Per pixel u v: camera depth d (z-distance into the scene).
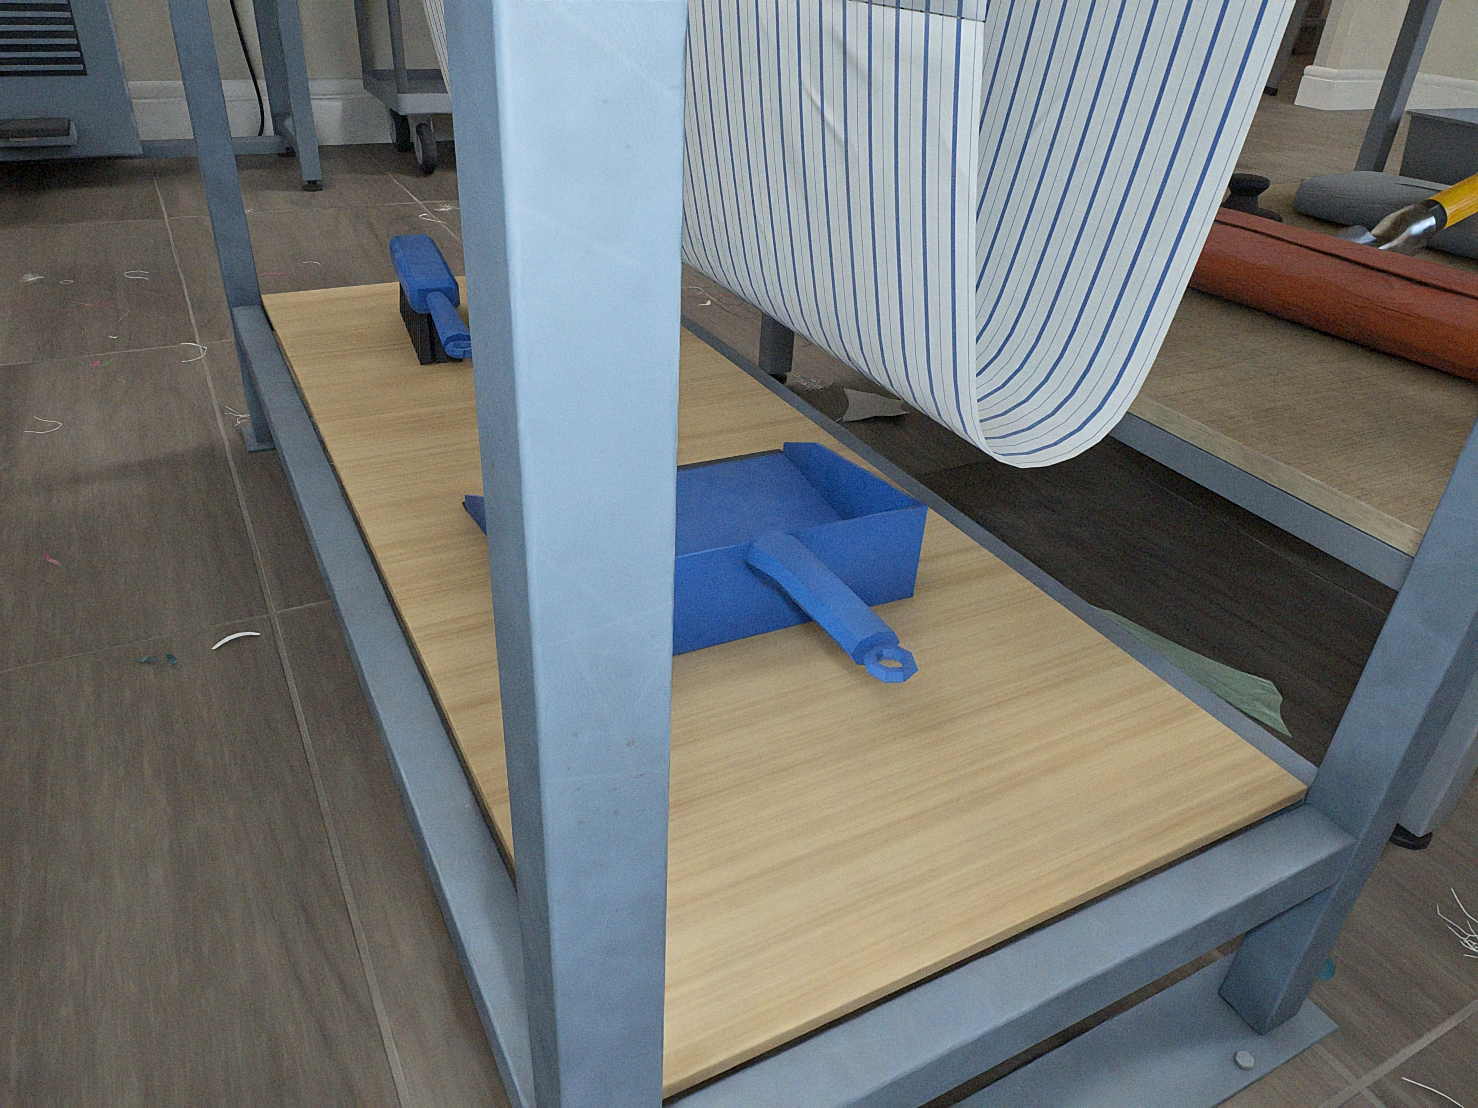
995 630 0.595
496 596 0.219
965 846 0.453
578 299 0.170
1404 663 0.443
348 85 2.383
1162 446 0.796
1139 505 1.082
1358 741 0.469
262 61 2.204
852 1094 0.362
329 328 0.951
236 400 1.186
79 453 1.057
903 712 0.528
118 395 1.181
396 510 0.675
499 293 0.171
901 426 1.221
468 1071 0.520
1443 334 0.858
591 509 0.191
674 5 0.155
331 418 0.788
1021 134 0.526
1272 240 1.035
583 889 0.240
